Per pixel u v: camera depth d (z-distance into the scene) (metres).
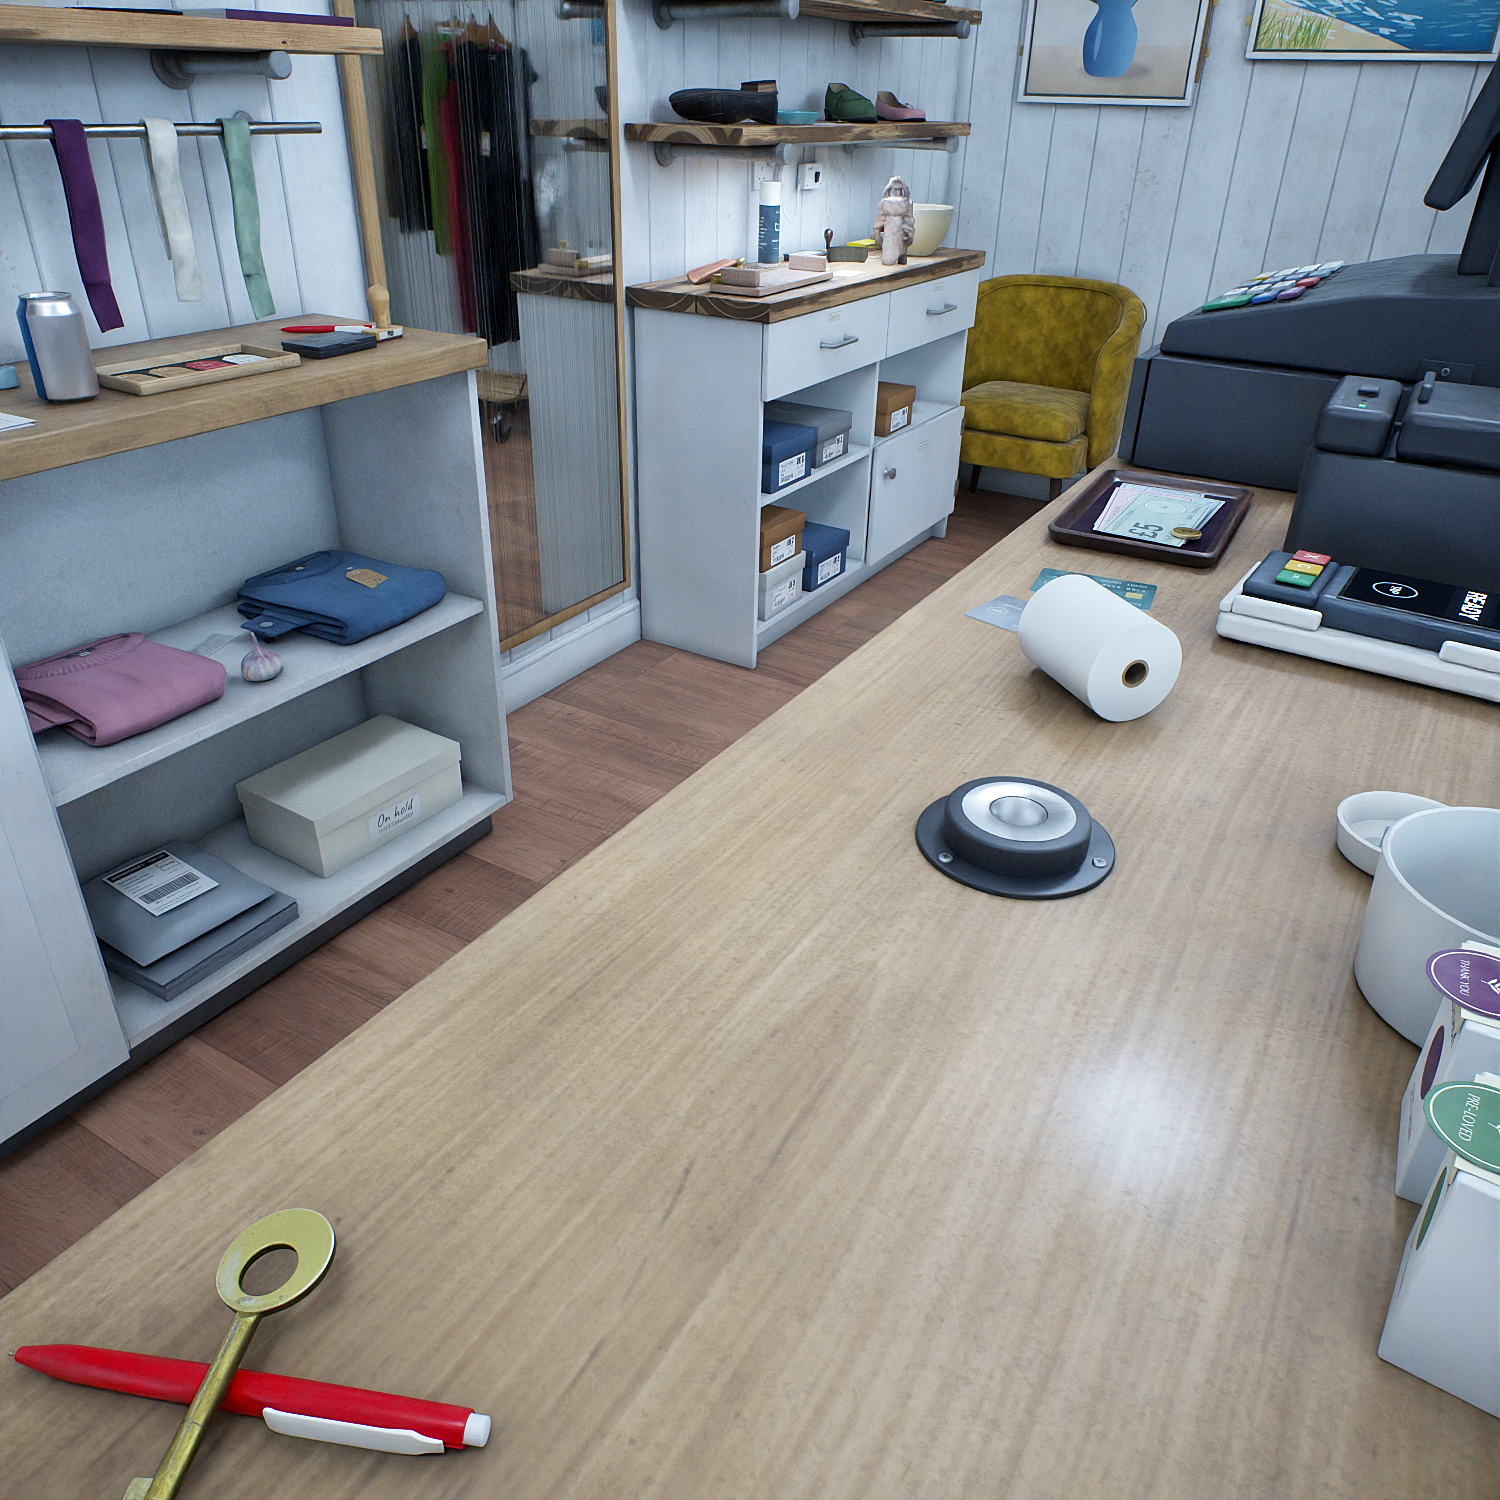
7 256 1.544
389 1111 0.421
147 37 1.398
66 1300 0.353
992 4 3.623
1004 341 3.883
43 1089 1.493
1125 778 0.638
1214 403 1.111
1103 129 3.606
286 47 1.551
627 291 2.635
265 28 1.519
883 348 2.998
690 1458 0.317
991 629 0.811
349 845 1.962
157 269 1.719
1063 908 0.535
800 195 3.154
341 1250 0.371
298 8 1.795
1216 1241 0.380
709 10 2.426
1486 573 0.850
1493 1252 0.312
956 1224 0.384
